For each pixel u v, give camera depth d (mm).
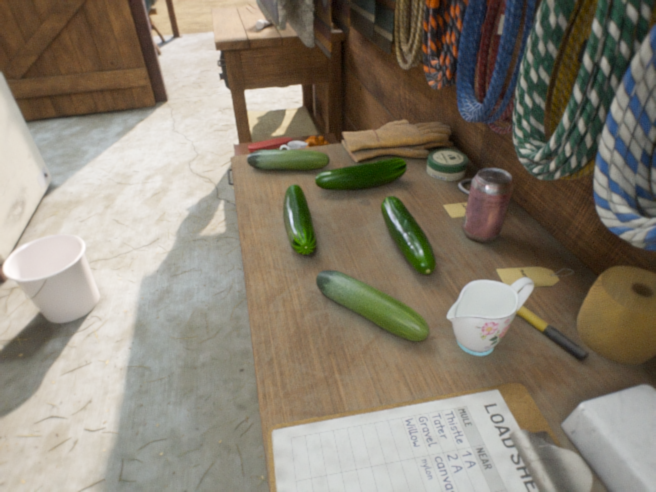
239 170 986
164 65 4593
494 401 507
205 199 2408
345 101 2040
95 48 3199
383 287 670
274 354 573
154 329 1657
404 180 933
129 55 3284
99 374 1499
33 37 3042
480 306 584
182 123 3297
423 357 563
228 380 1469
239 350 1569
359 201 870
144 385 1460
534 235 767
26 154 2288
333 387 531
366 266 710
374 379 539
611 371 540
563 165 487
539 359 557
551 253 726
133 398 1422
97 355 1565
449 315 515
